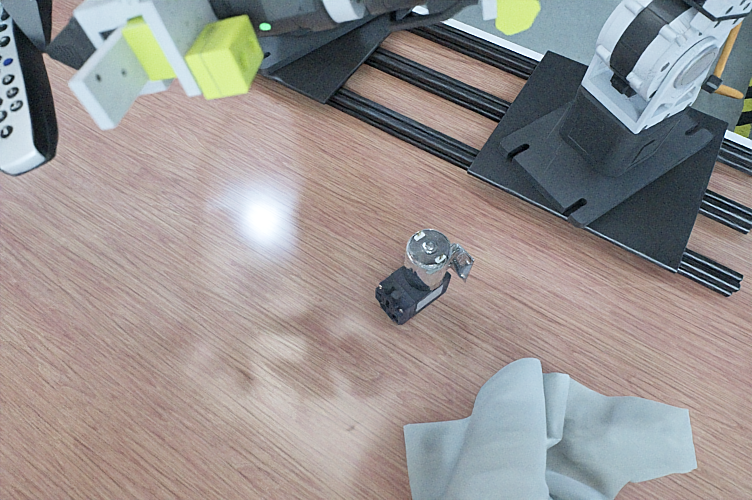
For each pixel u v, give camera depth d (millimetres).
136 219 532
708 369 453
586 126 503
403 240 520
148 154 575
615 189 507
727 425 429
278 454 418
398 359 458
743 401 439
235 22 210
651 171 519
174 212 536
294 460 416
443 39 660
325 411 436
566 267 505
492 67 646
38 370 452
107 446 420
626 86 441
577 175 516
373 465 414
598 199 501
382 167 566
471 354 461
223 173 561
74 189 551
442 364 456
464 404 439
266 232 524
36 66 271
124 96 192
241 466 414
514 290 492
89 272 501
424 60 652
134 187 552
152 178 558
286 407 437
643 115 440
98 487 405
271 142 584
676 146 536
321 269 503
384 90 625
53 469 411
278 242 518
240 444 422
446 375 451
